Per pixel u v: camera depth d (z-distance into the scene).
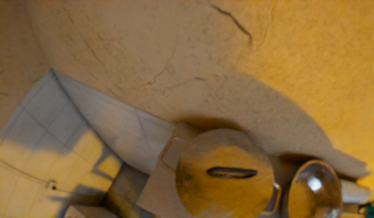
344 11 0.097
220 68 0.273
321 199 0.311
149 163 1.235
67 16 0.287
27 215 0.467
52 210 0.762
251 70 0.249
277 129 0.332
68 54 0.439
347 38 0.120
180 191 0.246
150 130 0.625
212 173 0.261
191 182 0.253
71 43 0.379
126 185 1.875
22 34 0.348
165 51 0.289
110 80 0.456
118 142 1.122
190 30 0.235
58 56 0.485
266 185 0.257
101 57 0.380
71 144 0.974
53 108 0.727
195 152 0.289
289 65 0.208
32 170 0.588
